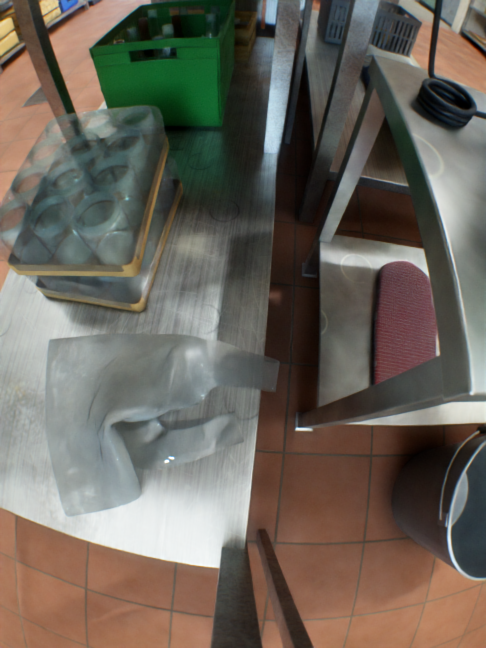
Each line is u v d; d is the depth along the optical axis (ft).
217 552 1.273
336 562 1.743
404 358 1.779
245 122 2.485
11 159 3.284
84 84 4.007
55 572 1.610
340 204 1.807
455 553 1.409
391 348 1.804
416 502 1.545
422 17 7.340
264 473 2.014
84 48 4.764
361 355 1.852
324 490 1.964
